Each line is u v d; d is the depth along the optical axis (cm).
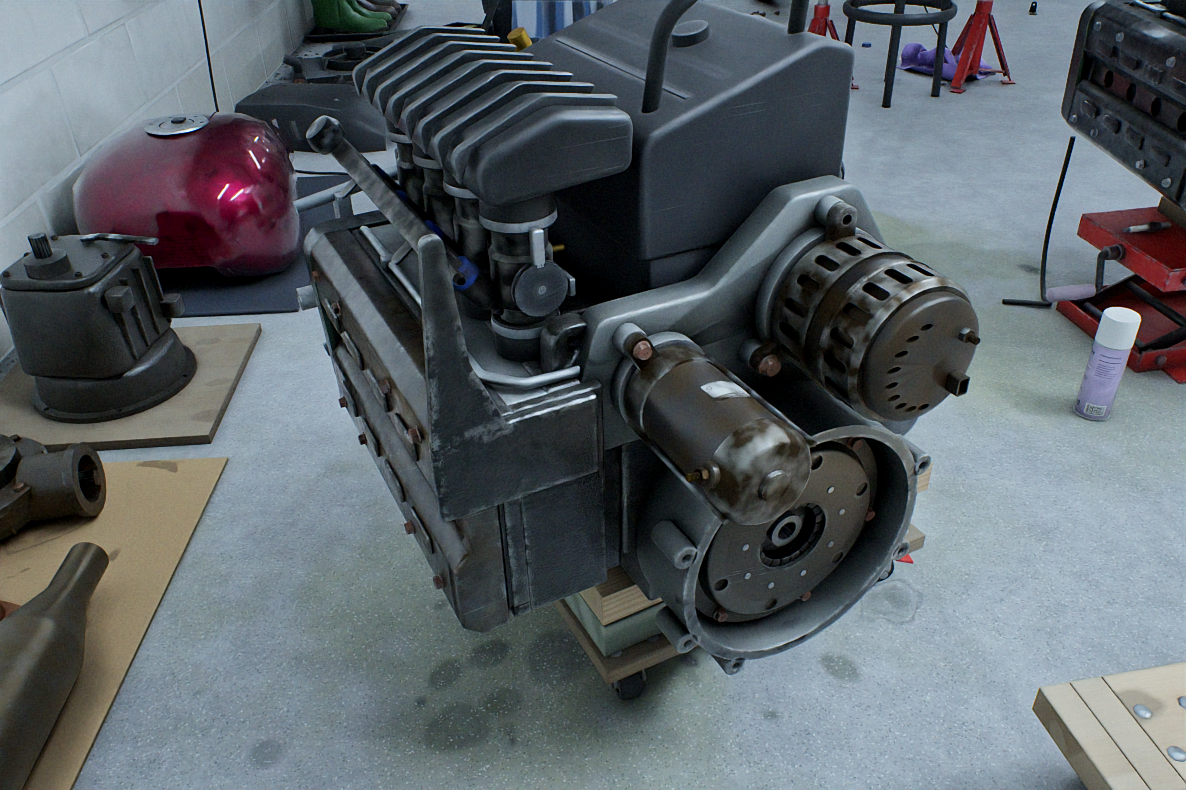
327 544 125.8
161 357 153.0
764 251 71.6
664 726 100.4
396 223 69.5
